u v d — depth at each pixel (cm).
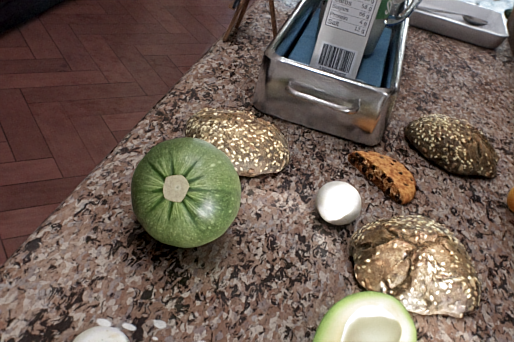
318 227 58.5
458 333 50.7
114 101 254.5
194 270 50.1
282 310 48.5
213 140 61.5
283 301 49.4
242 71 83.8
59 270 46.9
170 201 46.8
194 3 371.3
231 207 48.5
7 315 42.5
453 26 114.2
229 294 48.7
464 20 125.5
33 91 247.1
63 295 45.0
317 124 73.5
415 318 51.1
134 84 270.4
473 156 72.0
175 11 353.6
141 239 51.8
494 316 53.4
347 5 71.9
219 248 53.0
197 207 46.8
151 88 270.8
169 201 46.7
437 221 63.8
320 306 49.8
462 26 113.7
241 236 54.9
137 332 43.7
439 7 127.9
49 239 49.4
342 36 73.9
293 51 84.7
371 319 47.0
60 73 264.1
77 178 207.1
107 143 228.1
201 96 75.2
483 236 63.3
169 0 366.3
